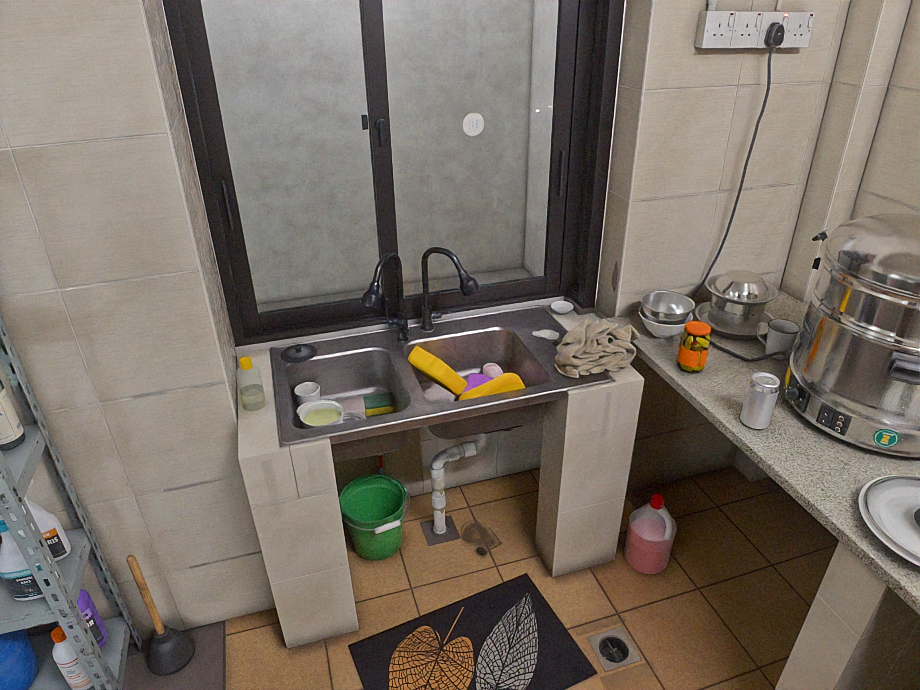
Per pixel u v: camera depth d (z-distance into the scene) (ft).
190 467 5.396
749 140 5.960
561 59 5.868
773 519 7.464
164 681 5.805
